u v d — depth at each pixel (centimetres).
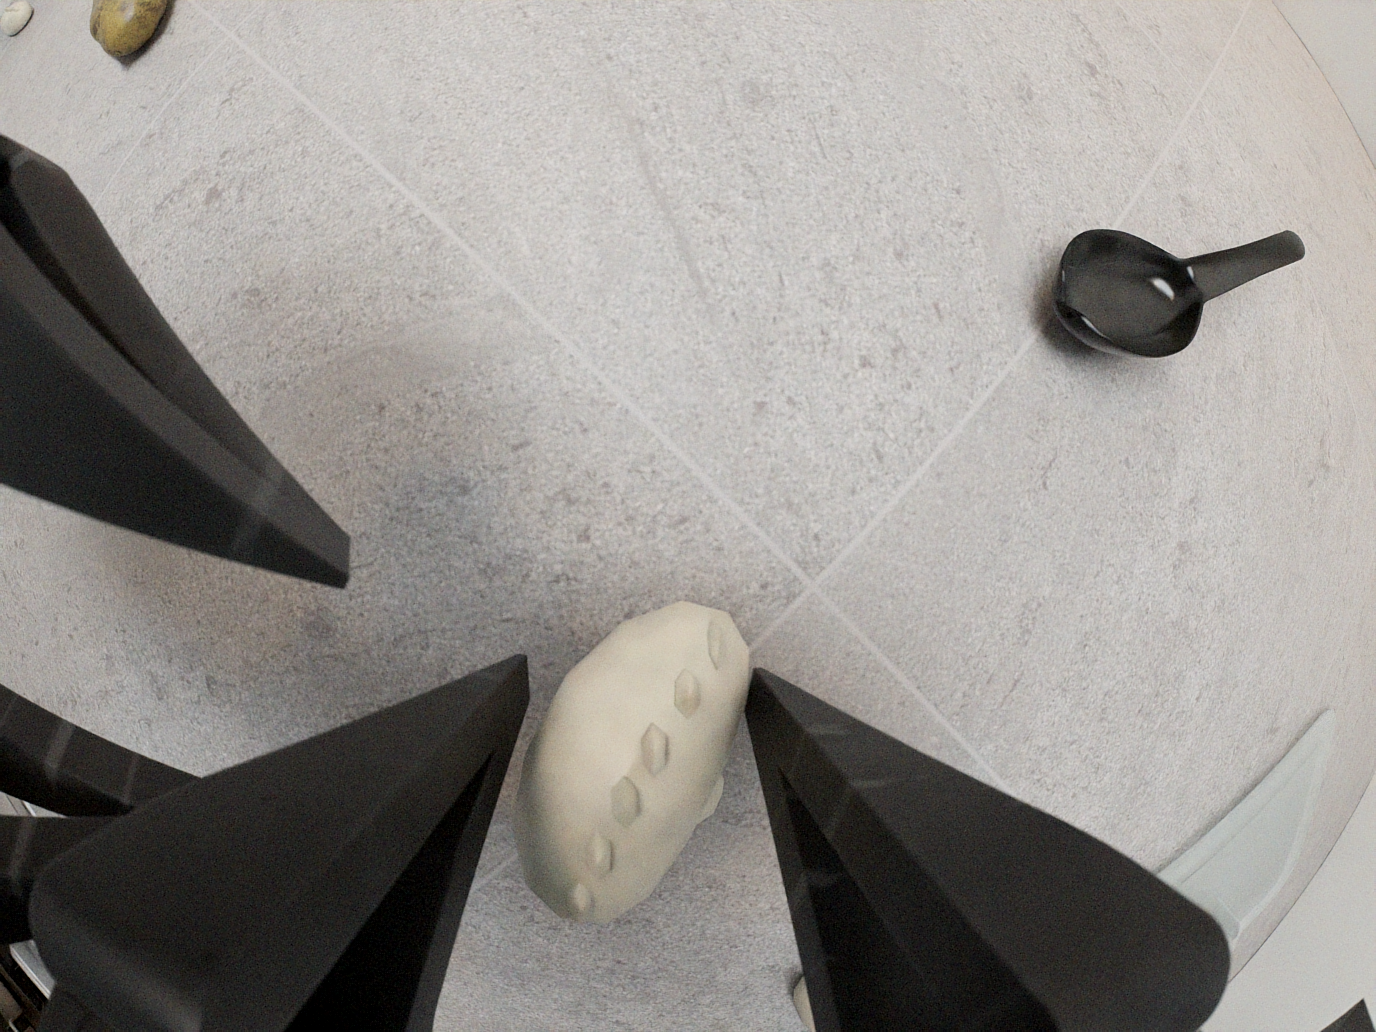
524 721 14.7
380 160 13.3
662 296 13.9
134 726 14.3
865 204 13.9
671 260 13.9
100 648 14.0
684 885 15.3
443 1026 15.8
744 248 13.9
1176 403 14.7
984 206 14.0
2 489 13.2
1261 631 15.8
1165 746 15.8
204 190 13.0
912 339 14.3
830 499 14.5
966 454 14.6
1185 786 16.2
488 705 7.1
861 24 13.4
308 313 13.6
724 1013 16.0
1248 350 14.7
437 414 14.0
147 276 13.1
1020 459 14.6
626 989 15.7
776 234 13.9
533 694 14.6
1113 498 14.9
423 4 12.8
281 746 14.5
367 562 14.2
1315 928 15.0
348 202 13.3
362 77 13.0
